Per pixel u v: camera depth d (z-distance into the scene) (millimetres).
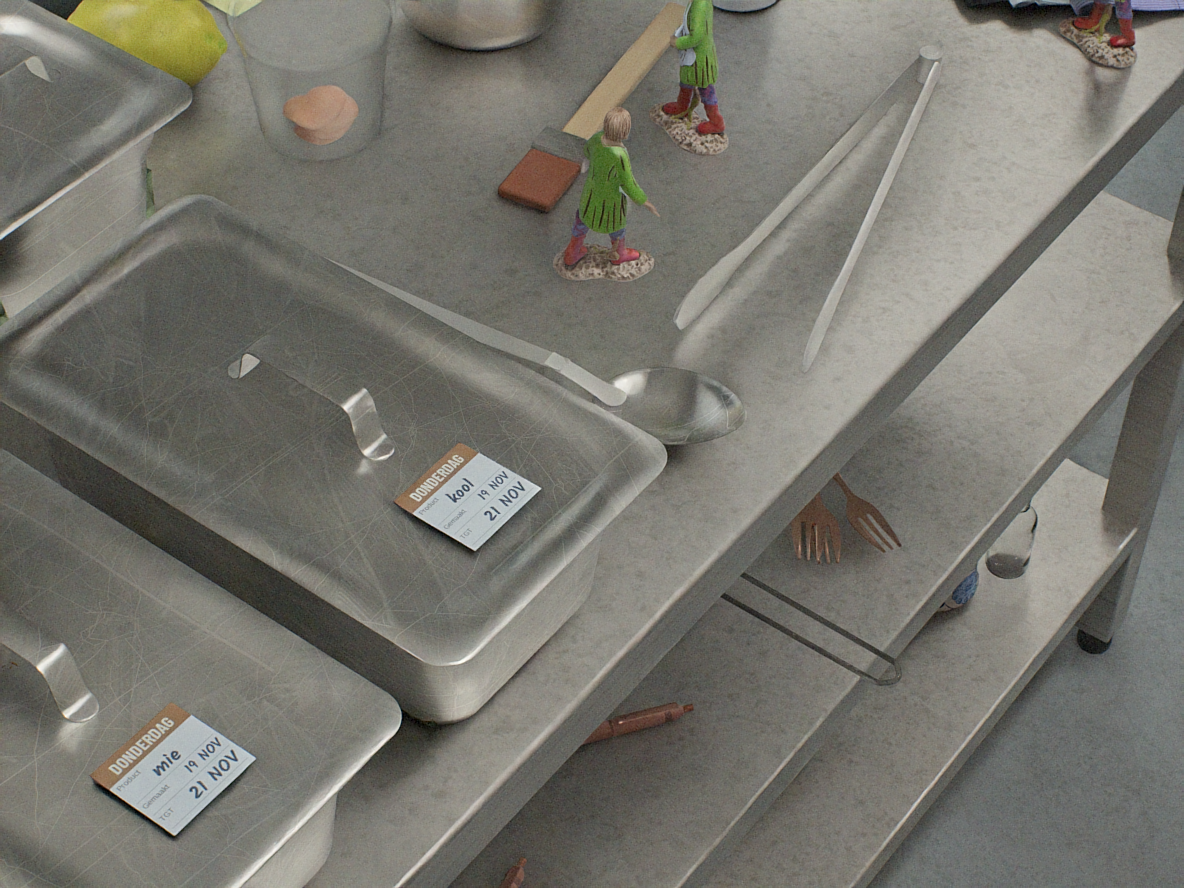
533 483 1142
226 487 1137
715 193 1449
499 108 1503
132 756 1020
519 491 1133
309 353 1201
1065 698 2320
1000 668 2089
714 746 1628
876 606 1718
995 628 2121
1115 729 2295
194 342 1205
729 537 1253
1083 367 1896
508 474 1140
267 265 1248
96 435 1156
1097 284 1965
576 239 1377
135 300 1226
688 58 1439
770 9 1582
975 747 2064
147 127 1322
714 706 1652
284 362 1157
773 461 1292
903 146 1455
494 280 1390
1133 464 2164
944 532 1770
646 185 1453
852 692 1674
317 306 1226
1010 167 1471
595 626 1209
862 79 1531
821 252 1413
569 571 1156
